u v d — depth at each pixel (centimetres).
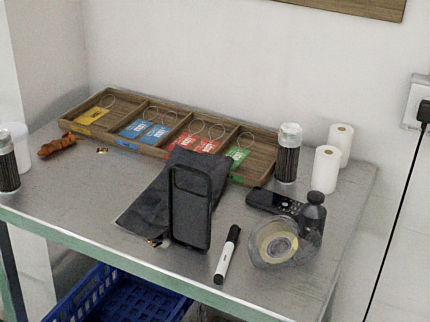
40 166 110.6
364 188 109.0
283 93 121.6
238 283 85.3
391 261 129.8
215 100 130.8
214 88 129.3
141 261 88.7
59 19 129.6
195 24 123.4
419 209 119.9
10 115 128.9
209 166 108.2
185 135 122.4
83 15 136.7
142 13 128.5
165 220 96.3
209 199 83.9
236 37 120.3
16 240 153.6
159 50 131.3
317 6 107.6
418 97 103.8
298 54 115.6
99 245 91.7
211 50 124.8
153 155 114.7
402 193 120.0
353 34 108.3
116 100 136.0
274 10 113.4
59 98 137.1
